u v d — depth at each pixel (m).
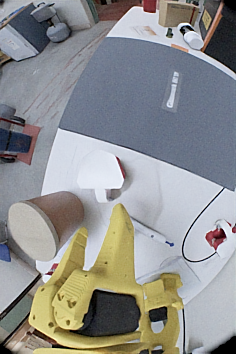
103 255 0.058
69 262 0.078
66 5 0.410
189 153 0.200
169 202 0.229
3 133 0.711
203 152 0.194
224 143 0.183
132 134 0.216
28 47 0.808
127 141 0.219
